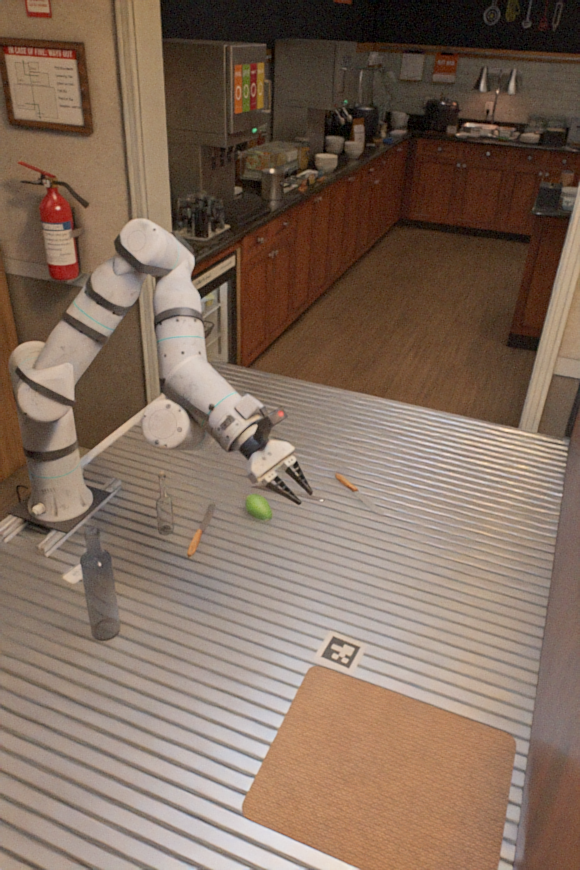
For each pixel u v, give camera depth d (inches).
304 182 167.31
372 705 52.36
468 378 164.13
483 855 43.26
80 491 68.39
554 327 83.86
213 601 61.17
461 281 225.04
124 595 61.37
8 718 50.26
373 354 173.62
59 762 47.51
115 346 110.73
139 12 84.99
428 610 61.13
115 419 118.60
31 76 92.60
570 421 85.47
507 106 265.20
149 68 89.48
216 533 68.95
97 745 48.72
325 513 72.42
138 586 62.23
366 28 260.38
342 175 187.86
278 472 78.53
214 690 53.05
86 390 117.73
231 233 133.02
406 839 43.91
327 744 49.41
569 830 29.14
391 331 186.82
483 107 268.28
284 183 171.18
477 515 73.18
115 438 83.51
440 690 53.89
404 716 51.64
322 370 164.65
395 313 198.31
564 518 67.07
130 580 62.83
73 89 91.34
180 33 144.46
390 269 232.77
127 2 83.12
